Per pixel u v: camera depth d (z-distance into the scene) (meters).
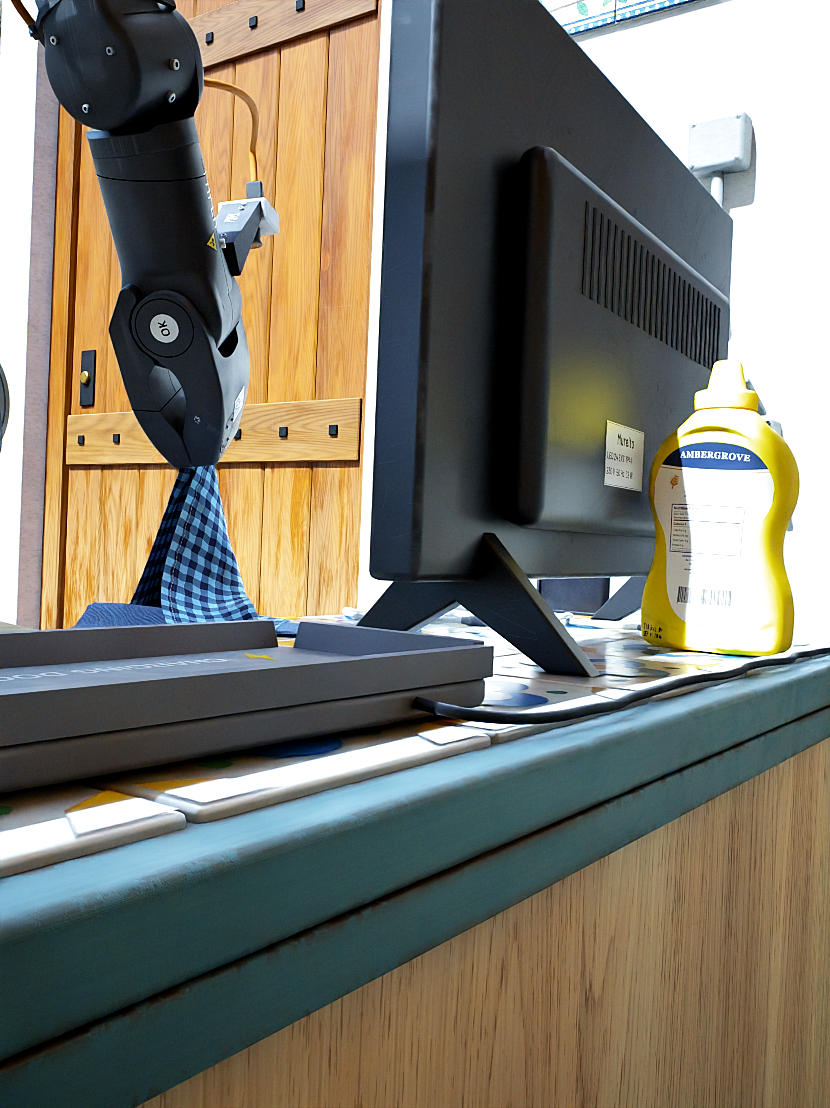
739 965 0.561
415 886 0.284
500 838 0.318
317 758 0.305
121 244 0.628
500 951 0.346
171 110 0.618
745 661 0.629
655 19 1.405
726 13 1.347
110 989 0.198
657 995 0.464
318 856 0.247
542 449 0.558
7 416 0.467
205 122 2.030
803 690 0.601
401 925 0.277
